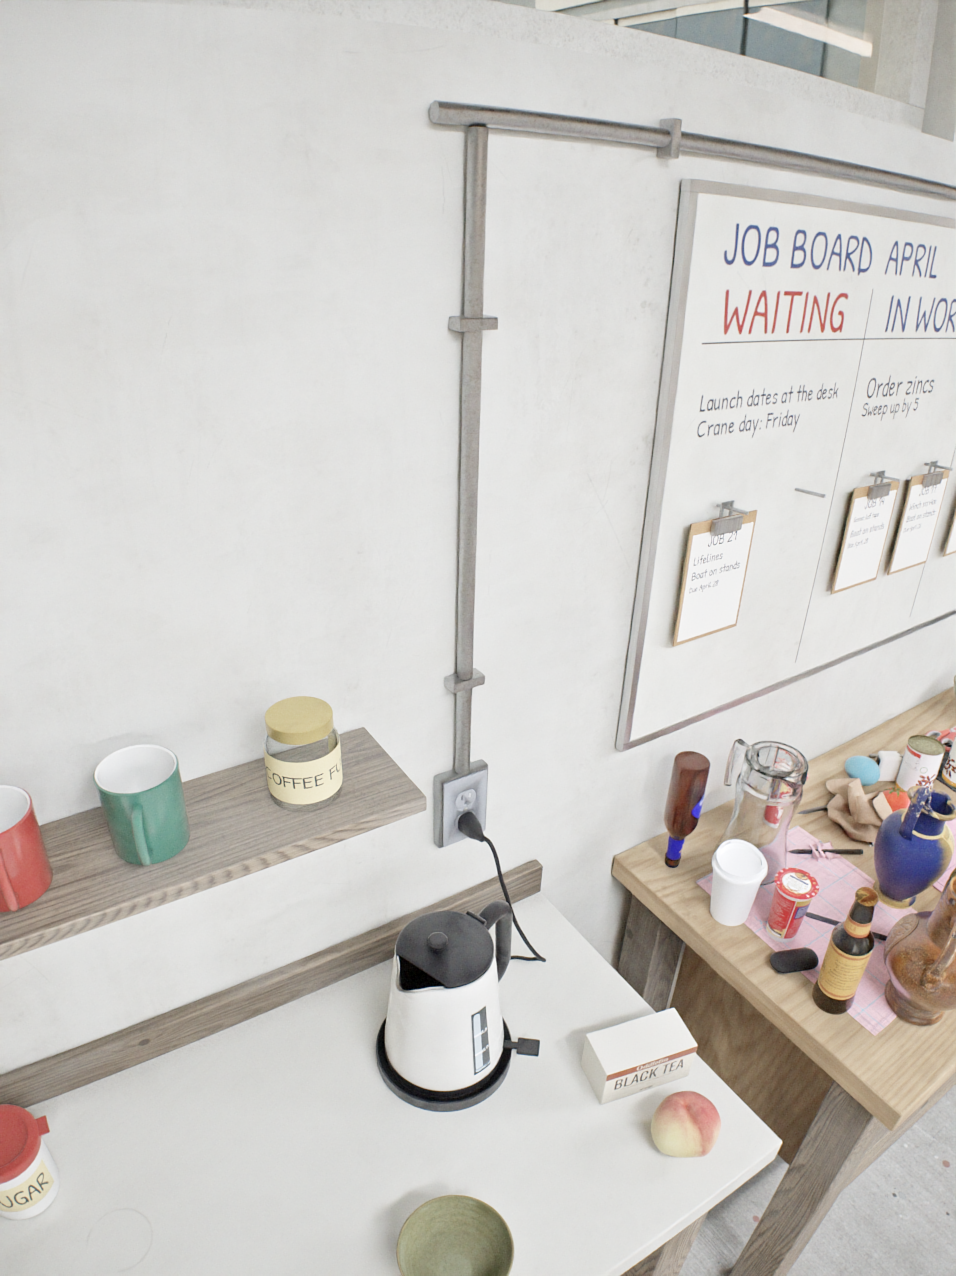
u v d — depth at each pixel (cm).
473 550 98.0
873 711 182.0
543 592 110.2
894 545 152.5
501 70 76.3
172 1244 84.0
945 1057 109.5
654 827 150.9
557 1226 88.3
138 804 75.6
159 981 103.0
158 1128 96.5
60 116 59.0
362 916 118.5
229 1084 102.8
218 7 61.1
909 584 162.5
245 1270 82.2
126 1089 100.9
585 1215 89.5
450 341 87.0
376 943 119.1
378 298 80.7
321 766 85.8
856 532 139.4
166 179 65.5
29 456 69.4
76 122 59.8
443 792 113.4
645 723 132.2
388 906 120.6
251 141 67.7
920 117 118.9
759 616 137.1
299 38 65.6
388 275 80.1
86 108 59.7
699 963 154.0
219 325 73.6
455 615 103.8
